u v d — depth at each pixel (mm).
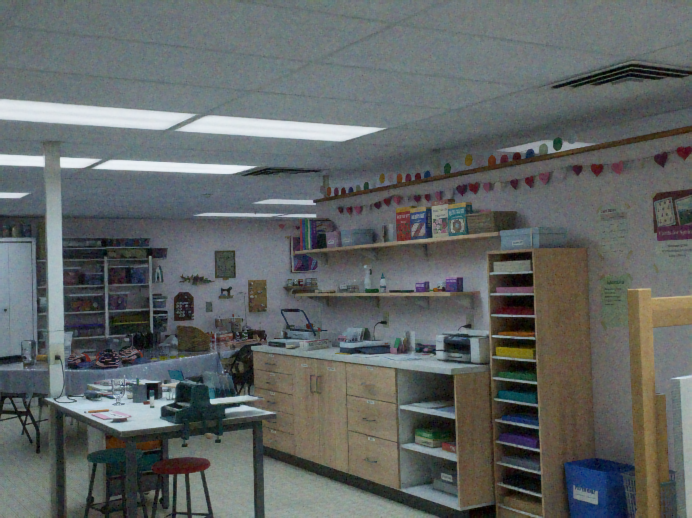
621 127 5670
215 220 12549
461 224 5805
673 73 4139
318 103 4604
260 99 4465
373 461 5755
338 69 3877
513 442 5023
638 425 1780
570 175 5157
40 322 11292
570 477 4792
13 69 3725
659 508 1787
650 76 4184
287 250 13108
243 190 8755
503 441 5095
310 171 7274
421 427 5649
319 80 4077
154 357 8530
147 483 5794
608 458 4938
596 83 4295
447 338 5521
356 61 3746
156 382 5179
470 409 5121
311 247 7374
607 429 4941
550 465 4840
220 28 3208
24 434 8859
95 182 7751
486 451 5167
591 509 4677
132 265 11919
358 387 5951
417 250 6315
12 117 4774
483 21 3222
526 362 5289
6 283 10784
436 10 3072
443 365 5255
